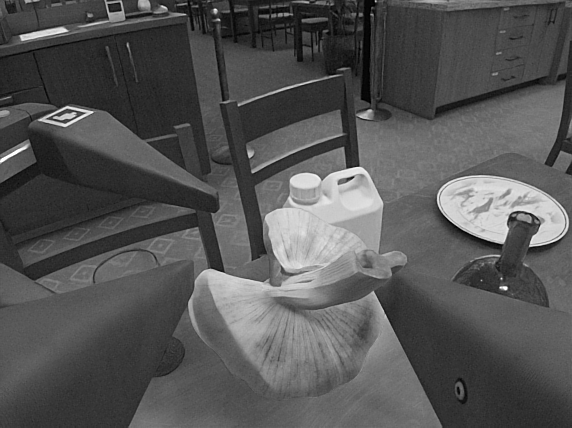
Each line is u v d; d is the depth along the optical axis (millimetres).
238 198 2171
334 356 100
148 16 1859
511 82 3363
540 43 3347
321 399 417
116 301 60
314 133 2893
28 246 1891
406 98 3150
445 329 59
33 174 182
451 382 56
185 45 1856
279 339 99
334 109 1171
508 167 834
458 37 2743
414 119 3038
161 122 1969
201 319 104
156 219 872
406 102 3165
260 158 2584
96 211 2081
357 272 73
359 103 3421
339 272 78
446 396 57
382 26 2808
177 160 827
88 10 1971
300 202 499
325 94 1128
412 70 2994
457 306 60
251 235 1093
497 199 716
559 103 3254
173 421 402
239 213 2043
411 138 2732
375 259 76
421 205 727
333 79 1119
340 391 424
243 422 399
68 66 1629
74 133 161
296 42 4814
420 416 392
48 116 172
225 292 100
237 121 949
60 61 1603
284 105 1052
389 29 3049
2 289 99
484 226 648
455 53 2802
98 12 2001
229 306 99
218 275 105
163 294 76
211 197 146
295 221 112
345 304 102
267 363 100
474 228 635
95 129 166
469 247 617
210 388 435
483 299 63
